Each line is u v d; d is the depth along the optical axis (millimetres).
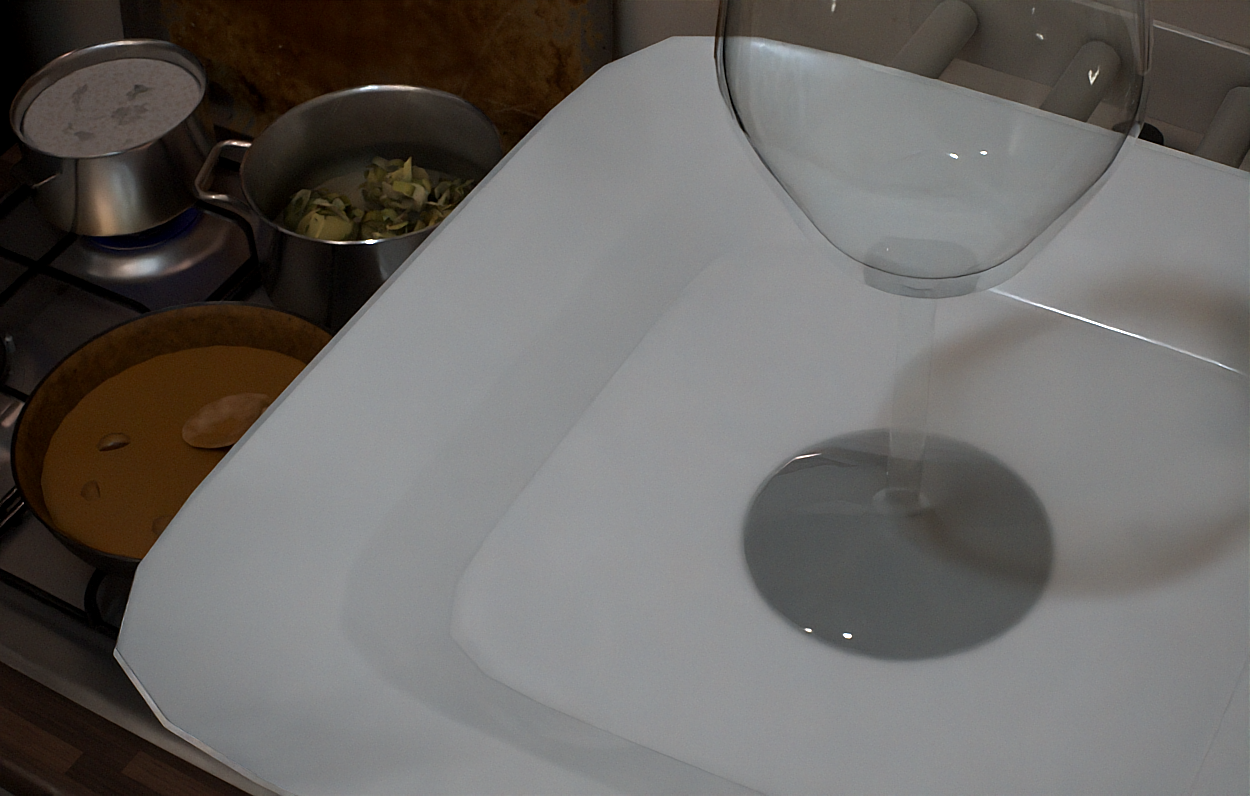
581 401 461
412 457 438
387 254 1334
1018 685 401
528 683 406
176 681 388
